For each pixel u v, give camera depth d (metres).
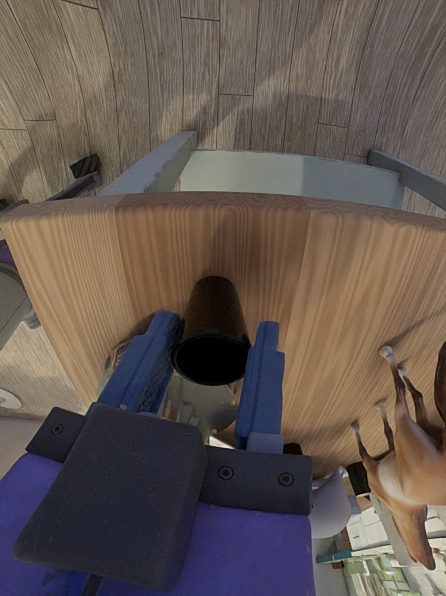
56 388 1.617
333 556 3.084
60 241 0.163
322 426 0.328
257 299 0.199
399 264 0.184
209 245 0.172
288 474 0.075
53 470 0.071
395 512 0.210
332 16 0.603
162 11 0.587
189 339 0.136
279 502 0.068
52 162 0.800
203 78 0.684
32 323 0.798
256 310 0.205
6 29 0.610
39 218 0.152
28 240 0.160
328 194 0.715
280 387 0.115
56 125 0.728
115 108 0.718
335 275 0.189
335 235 0.170
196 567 0.054
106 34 0.608
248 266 0.183
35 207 0.162
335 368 0.253
